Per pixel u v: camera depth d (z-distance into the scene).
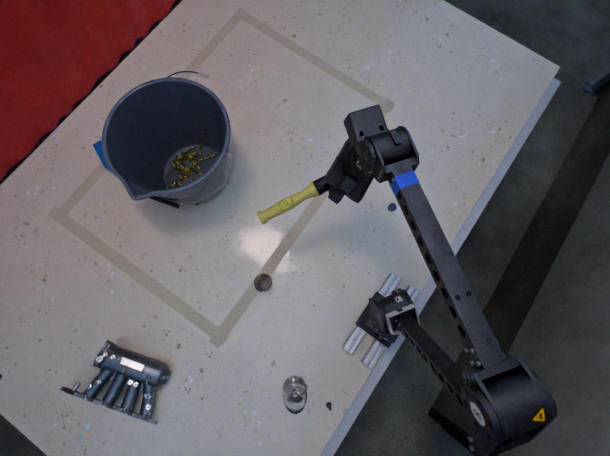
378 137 0.554
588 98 2.047
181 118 1.018
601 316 1.067
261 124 1.160
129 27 1.169
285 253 1.059
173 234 1.067
